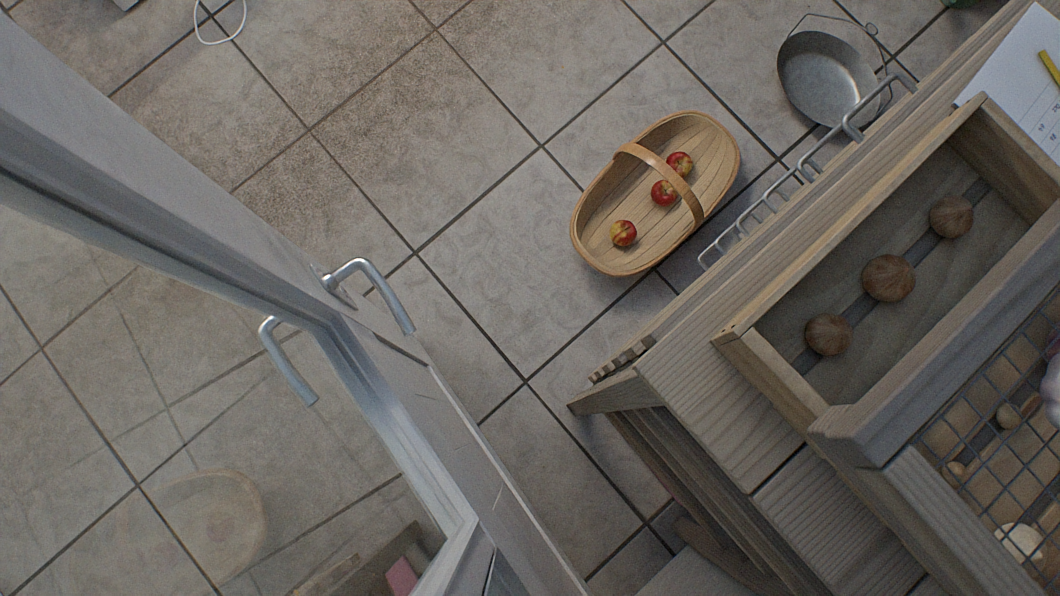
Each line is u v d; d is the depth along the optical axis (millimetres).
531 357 1911
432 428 970
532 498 1845
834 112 2022
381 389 849
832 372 630
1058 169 593
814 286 644
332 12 2095
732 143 1879
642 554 1818
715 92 2043
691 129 1930
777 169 1998
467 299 1941
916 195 659
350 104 2040
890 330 637
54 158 347
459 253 1964
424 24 2083
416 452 832
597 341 1916
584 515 1837
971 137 637
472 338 1920
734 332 571
